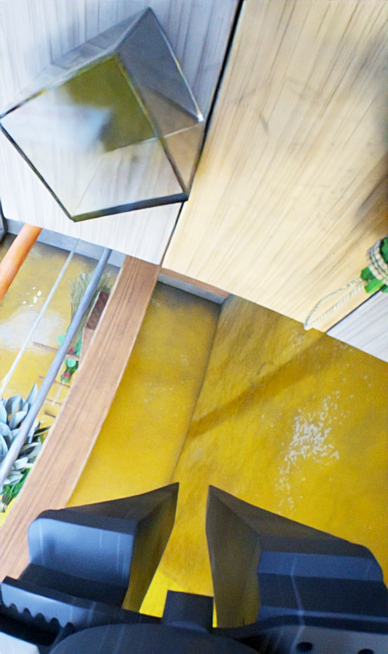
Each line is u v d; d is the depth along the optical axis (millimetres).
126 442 1229
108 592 73
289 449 491
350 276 191
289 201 180
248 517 77
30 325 1503
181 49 142
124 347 349
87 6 144
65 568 83
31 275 1614
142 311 362
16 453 339
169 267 300
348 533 279
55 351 583
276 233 205
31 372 1411
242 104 149
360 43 90
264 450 580
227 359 1053
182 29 132
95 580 78
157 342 1375
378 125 111
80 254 1623
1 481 329
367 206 147
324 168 148
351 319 218
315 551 52
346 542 51
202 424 1058
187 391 1266
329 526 315
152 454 1192
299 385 537
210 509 112
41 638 73
